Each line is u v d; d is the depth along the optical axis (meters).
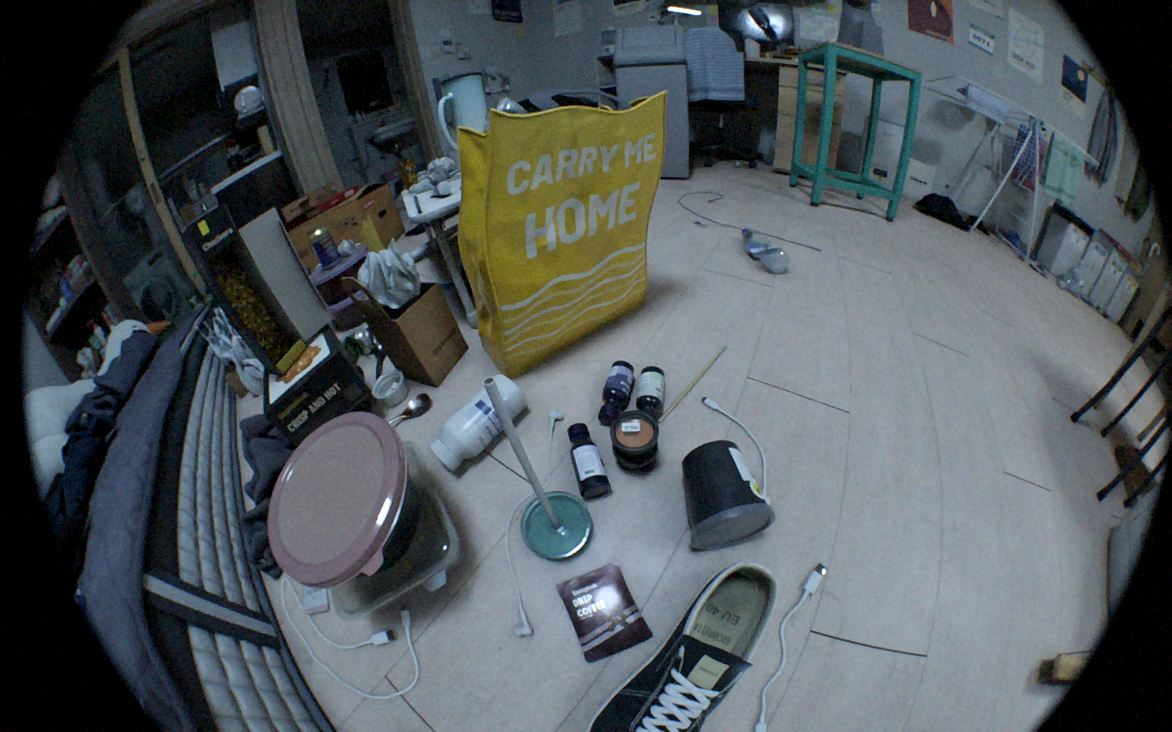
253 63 0.683
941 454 0.293
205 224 0.187
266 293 0.323
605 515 0.343
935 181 1.248
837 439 0.363
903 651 0.139
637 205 0.467
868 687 0.127
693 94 1.417
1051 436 0.194
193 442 0.269
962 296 0.563
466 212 0.438
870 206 1.161
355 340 0.598
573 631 0.246
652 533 0.320
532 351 0.511
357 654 0.198
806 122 1.279
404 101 2.641
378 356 0.615
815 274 0.684
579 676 0.208
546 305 0.462
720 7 1.266
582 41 2.002
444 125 0.523
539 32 2.068
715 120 2.019
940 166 1.157
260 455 0.327
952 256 0.758
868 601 0.201
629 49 1.062
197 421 0.316
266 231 0.288
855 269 0.694
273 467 0.337
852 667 0.153
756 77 1.567
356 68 1.941
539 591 0.280
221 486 0.290
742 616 0.217
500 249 0.379
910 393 0.386
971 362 0.394
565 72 2.299
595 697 0.190
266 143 1.101
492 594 0.277
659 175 0.469
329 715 0.121
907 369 0.424
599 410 0.461
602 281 0.509
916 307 0.550
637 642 0.229
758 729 0.134
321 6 0.931
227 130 1.159
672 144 1.331
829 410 0.400
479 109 0.548
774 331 0.544
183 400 0.292
